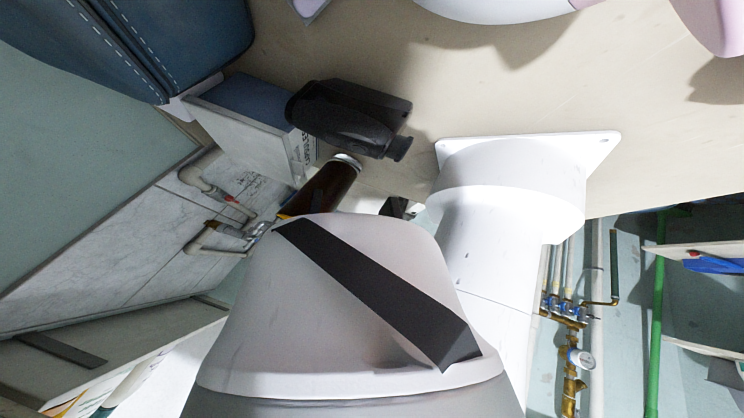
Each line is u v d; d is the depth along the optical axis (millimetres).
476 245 150
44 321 308
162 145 323
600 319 775
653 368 774
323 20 145
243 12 150
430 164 258
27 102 195
